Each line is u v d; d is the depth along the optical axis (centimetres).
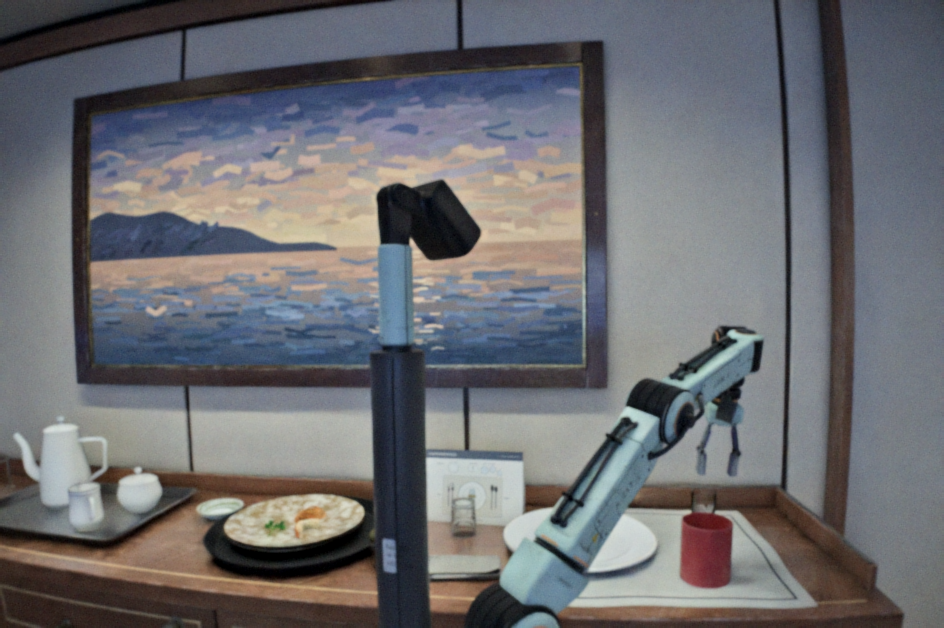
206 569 90.7
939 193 109.3
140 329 132.4
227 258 128.4
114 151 131.2
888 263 111.7
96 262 133.3
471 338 122.0
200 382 129.3
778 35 112.8
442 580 88.0
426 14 121.5
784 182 114.5
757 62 113.1
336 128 123.5
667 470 119.9
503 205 119.7
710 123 115.1
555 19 118.0
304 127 124.5
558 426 122.5
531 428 123.3
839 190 108.3
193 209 129.0
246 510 110.8
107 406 137.0
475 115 119.4
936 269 110.3
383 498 50.3
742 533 102.5
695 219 116.6
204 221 128.8
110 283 133.0
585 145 115.4
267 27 126.4
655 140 116.8
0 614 92.1
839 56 105.4
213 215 128.4
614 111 117.5
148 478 116.4
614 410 120.8
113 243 132.3
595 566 87.9
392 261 49.9
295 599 81.9
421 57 118.7
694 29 114.4
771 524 106.1
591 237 116.1
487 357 121.8
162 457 135.6
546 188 118.3
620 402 120.5
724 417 75.3
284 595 82.9
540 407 122.8
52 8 127.3
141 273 131.7
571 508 55.8
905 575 114.1
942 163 108.9
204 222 128.8
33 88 135.9
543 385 119.0
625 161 117.8
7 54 135.1
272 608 82.3
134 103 128.2
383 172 122.7
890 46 108.9
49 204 136.6
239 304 128.6
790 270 115.3
